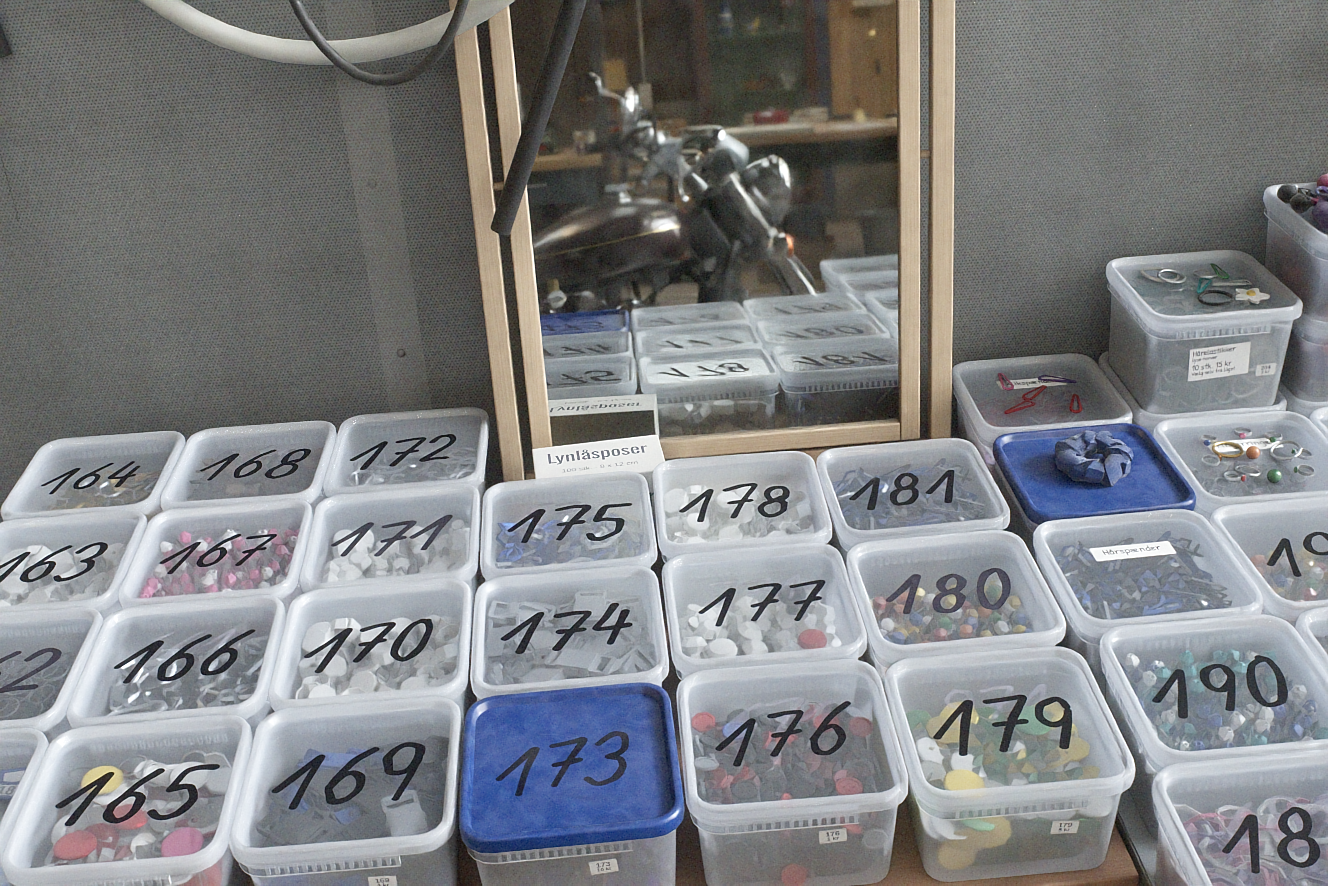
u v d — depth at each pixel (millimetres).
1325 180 1822
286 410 1952
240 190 1800
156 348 1896
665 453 1894
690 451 1895
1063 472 1698
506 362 1835
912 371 1869
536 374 1844
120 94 1732
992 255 1906
